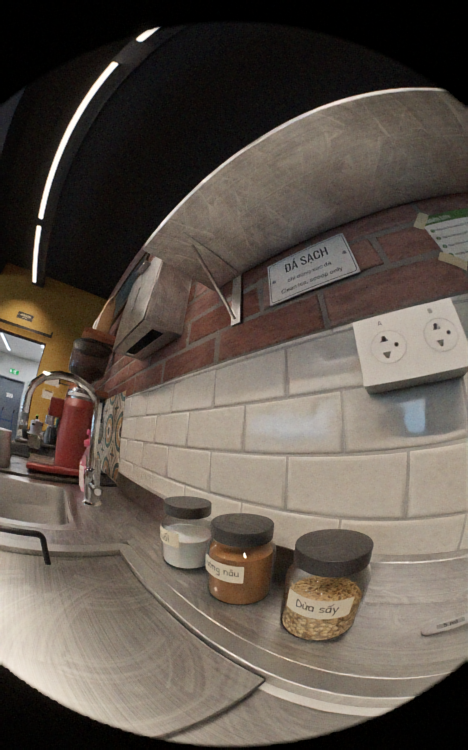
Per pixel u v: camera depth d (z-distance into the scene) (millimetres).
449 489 113
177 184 1184
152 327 497
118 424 751
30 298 1773
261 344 339
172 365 536
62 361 2126
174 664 52
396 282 197
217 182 218
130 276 1557
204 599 150
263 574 159
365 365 182
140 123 559
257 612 129
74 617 67
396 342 163
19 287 1625
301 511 223
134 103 362
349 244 256
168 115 543
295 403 271
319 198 226
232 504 299
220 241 336
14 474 381
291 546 200
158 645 71
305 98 368
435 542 100
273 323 331
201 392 417
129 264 2068
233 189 230
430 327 137
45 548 134
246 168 193
